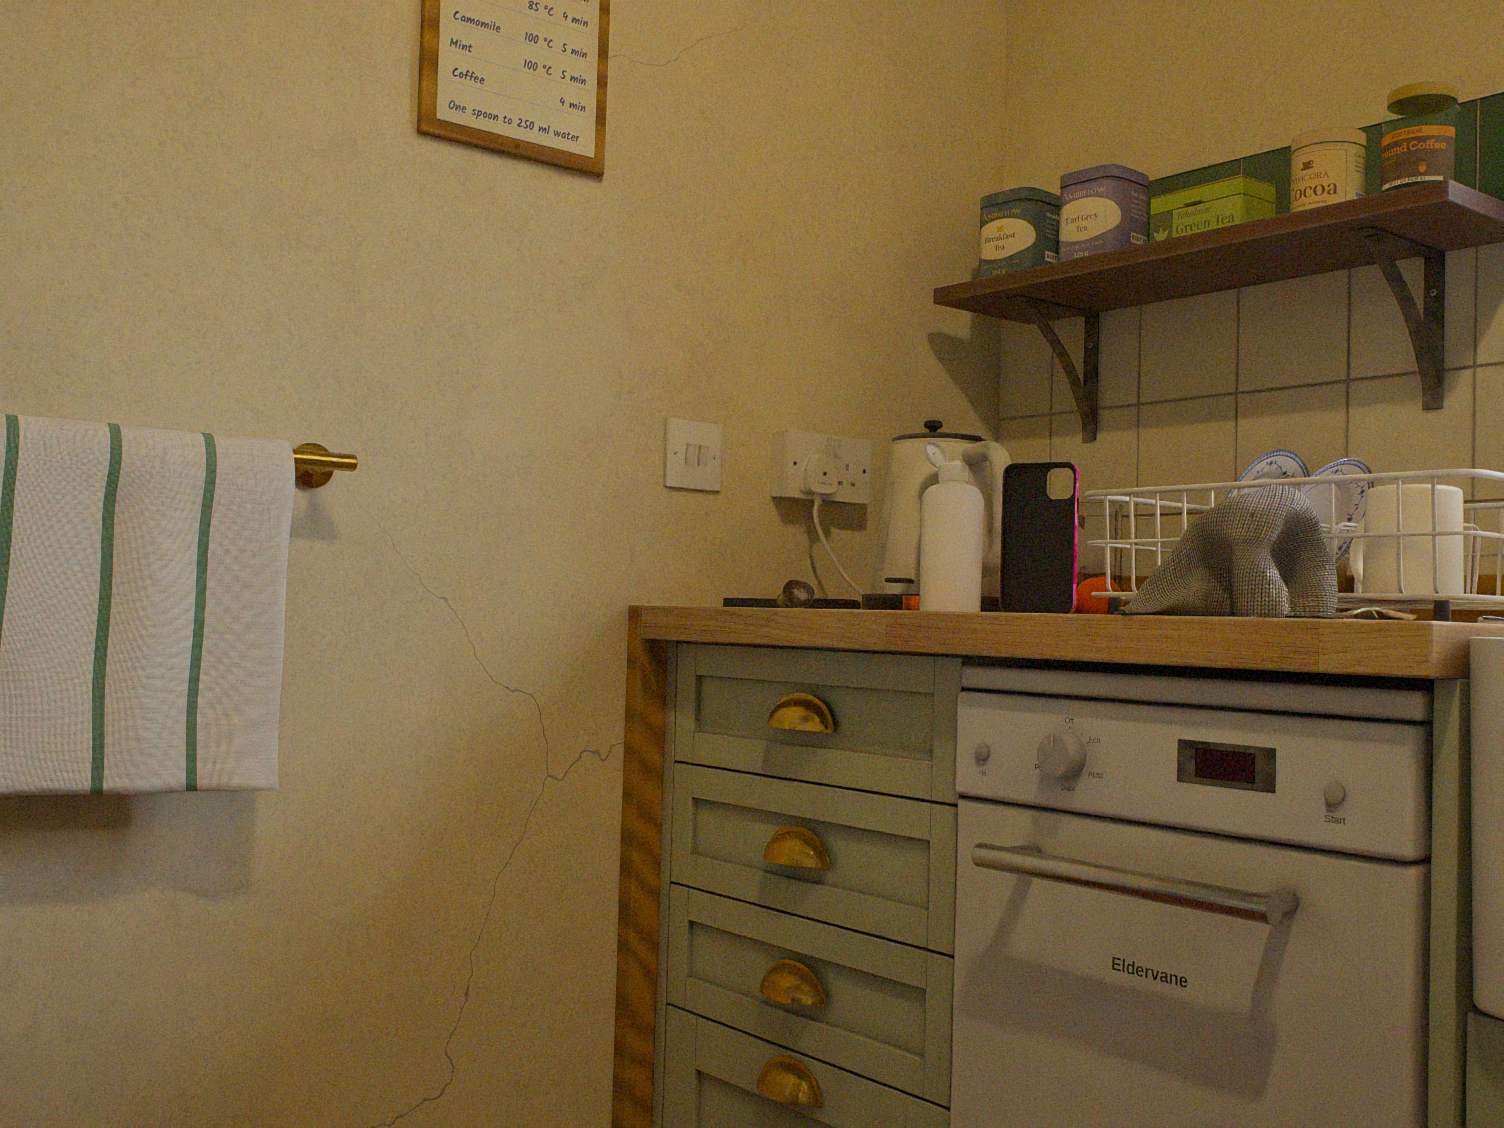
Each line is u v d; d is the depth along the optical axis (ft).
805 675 5.322
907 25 6.987
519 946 5.670
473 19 5.527
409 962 5.390
